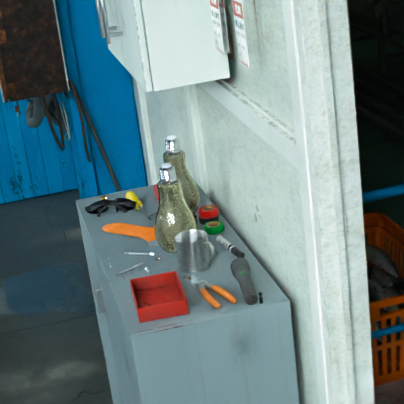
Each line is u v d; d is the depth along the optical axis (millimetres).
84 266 4431
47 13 3500
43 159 5349
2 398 3422
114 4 2439
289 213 2081
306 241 1920
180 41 2198
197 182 2910
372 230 3324
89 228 2679
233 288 2217
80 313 3987
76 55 3744
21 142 5290
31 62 3541
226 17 2270
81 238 4753
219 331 2106
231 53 2256
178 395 2131
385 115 6010
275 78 1983
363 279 1887
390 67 7112
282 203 2120
